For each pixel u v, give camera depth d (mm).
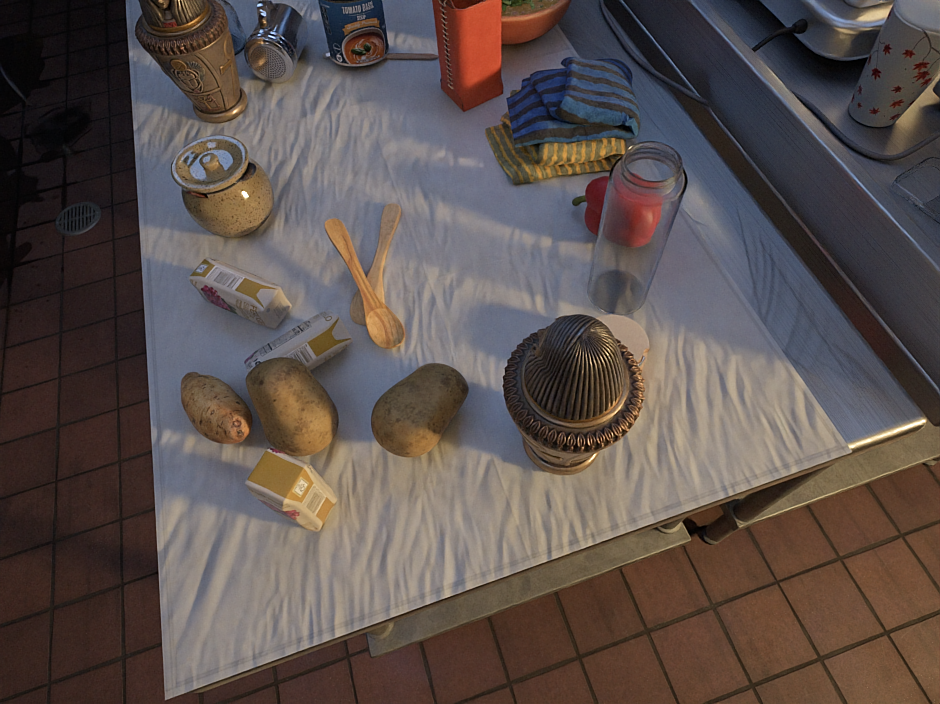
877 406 573
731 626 1288
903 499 1402
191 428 598
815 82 805
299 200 746
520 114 751
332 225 670
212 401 549
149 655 1320
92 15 2583
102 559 1429
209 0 746
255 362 575
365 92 843
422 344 632
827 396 581
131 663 1314
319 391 536
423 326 644
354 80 857
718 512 1408
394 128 803
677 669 1253
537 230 702
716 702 1221
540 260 680
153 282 693
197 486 567
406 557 525
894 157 719
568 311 643
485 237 701
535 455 551
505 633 1303
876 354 603
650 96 809
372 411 542
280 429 529
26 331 1772
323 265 692
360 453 575
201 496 562
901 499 1402
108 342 1738
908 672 1231
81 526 1471
